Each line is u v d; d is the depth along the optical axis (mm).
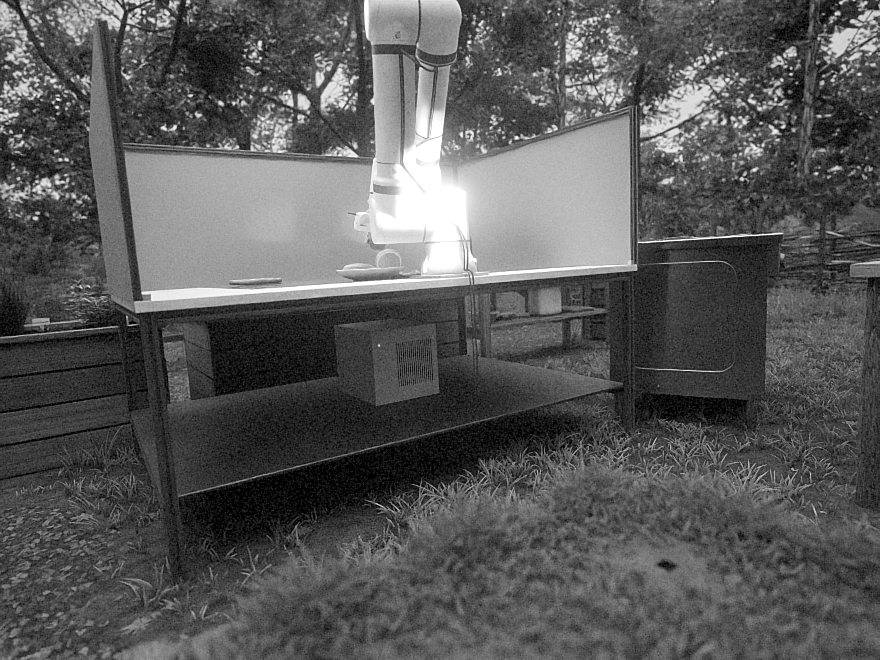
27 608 1383
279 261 2809
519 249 2944
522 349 4902
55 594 1439
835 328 5090
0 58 15806
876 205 17073
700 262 2387
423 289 1780
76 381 2442
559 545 859
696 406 2831
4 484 2267
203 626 1274
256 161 2708
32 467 2375
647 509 933
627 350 2372
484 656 627
